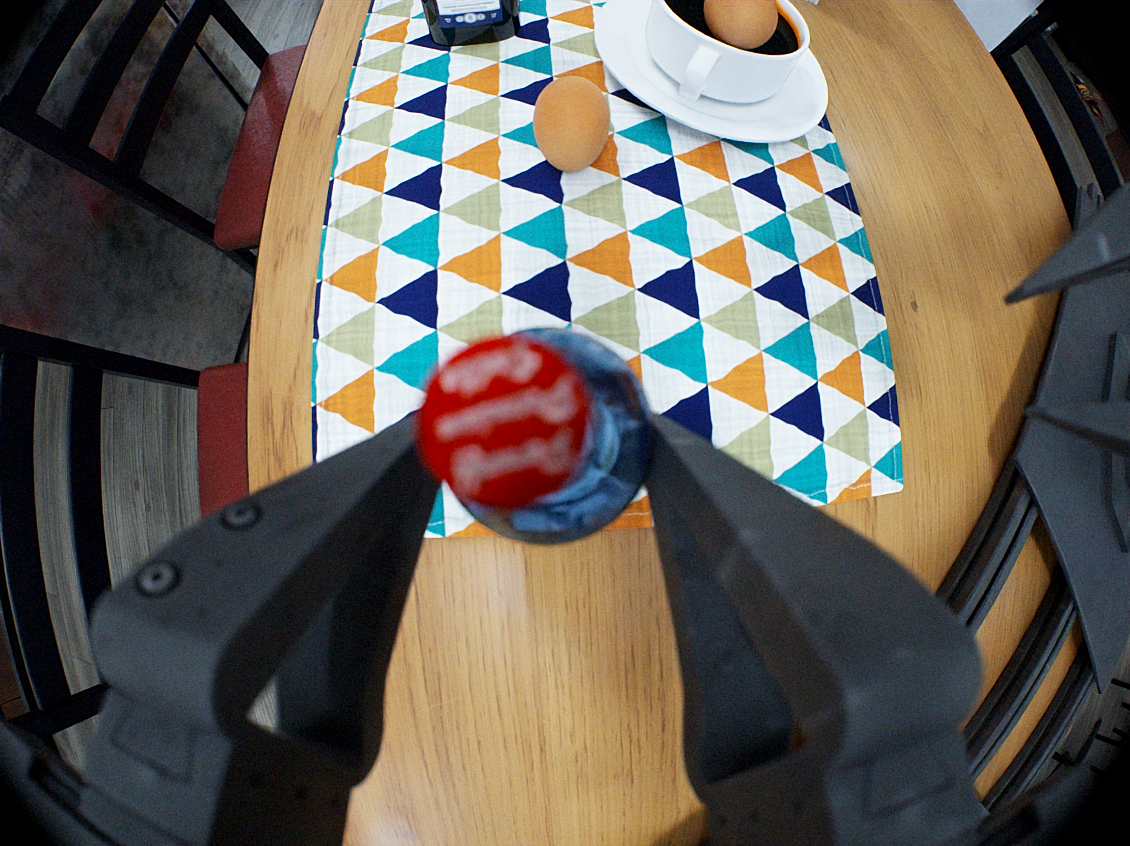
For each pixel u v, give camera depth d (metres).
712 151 0.243
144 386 0.967
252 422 0.226
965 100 0.262
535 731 0.216
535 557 0.224
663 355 0.232
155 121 0.373
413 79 0.244
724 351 0.233
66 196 0.372
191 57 0.481
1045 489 0.196
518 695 0.218
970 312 0.242
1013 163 0.259
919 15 0.273
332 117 0.242
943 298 0.242
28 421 0.251
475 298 0.233
